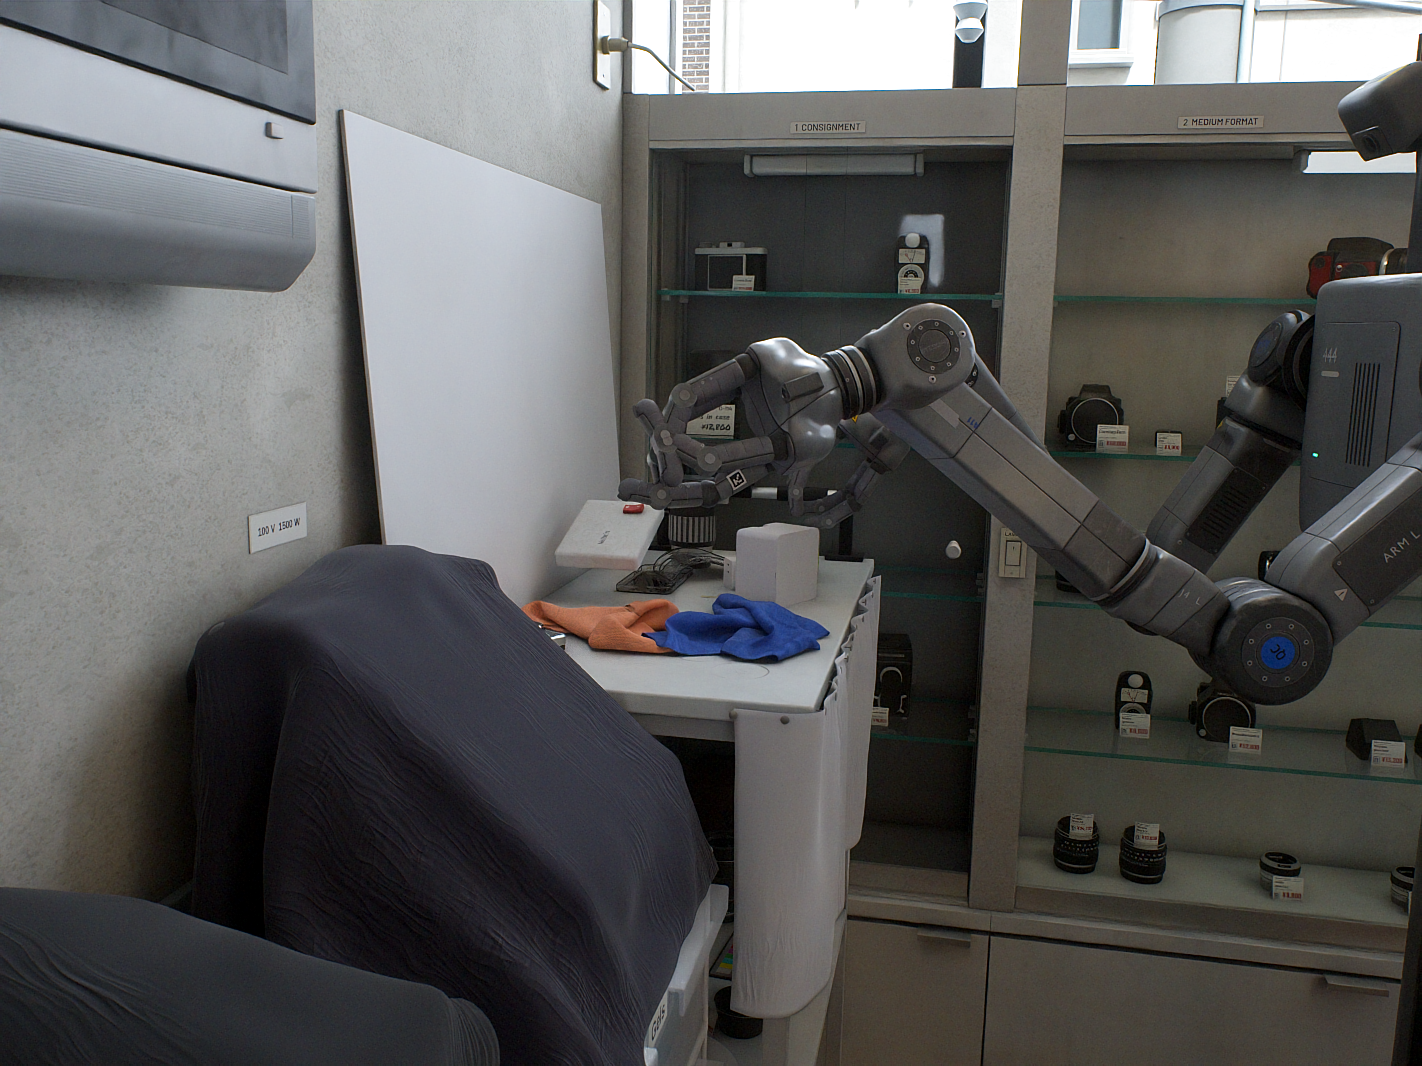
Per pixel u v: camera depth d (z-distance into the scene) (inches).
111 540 33.05
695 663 50.80
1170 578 43.41
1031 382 75.87
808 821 45.79
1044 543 44.11
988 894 81.52
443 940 31.81
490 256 56.73
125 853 34.31
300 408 42.15
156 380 34.54
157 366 34.55
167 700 35.80
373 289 45.39
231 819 33.84
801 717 45.06
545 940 33.13
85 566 32.12
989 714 79.63
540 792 36.20
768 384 39.39
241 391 38.65
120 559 33.45
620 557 59.80
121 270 28.60
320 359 43.29
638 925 37.65
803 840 45.84
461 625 40.58
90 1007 19.44
